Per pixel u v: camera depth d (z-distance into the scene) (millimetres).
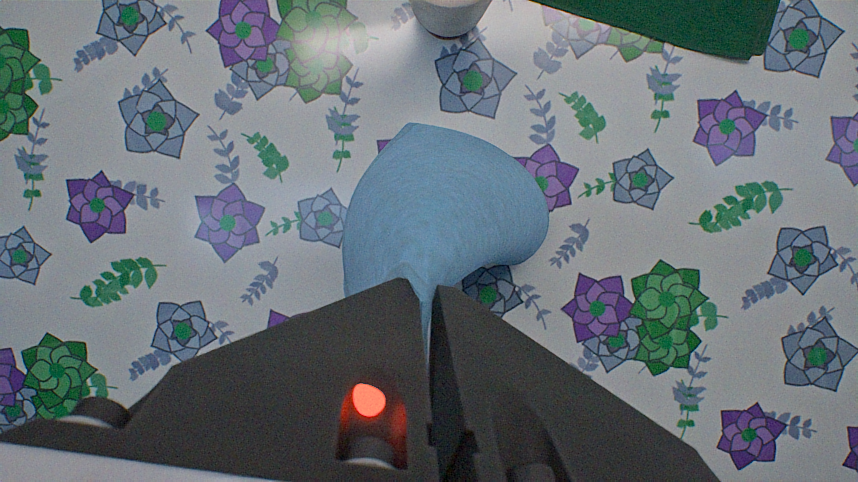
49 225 393
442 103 381
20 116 386
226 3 377
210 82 382
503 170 276
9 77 383
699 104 378
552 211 387
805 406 398
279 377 69
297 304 396
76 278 396
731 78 377
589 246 389
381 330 88
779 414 398
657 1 371
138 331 399
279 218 390
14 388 405
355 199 285
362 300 98
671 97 378
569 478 62
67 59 382
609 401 82
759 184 383
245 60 380
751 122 379
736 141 380
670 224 387
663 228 387
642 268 390
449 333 93
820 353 394
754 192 384
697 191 384
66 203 391
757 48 373
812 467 402
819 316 391
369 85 380
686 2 371
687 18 372
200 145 386
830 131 379
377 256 152
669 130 380
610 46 376
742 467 403
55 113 385
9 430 51
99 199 391
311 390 68
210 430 57
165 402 59
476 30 376
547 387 82
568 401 79
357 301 97
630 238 388
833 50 374
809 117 378
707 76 377
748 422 399
